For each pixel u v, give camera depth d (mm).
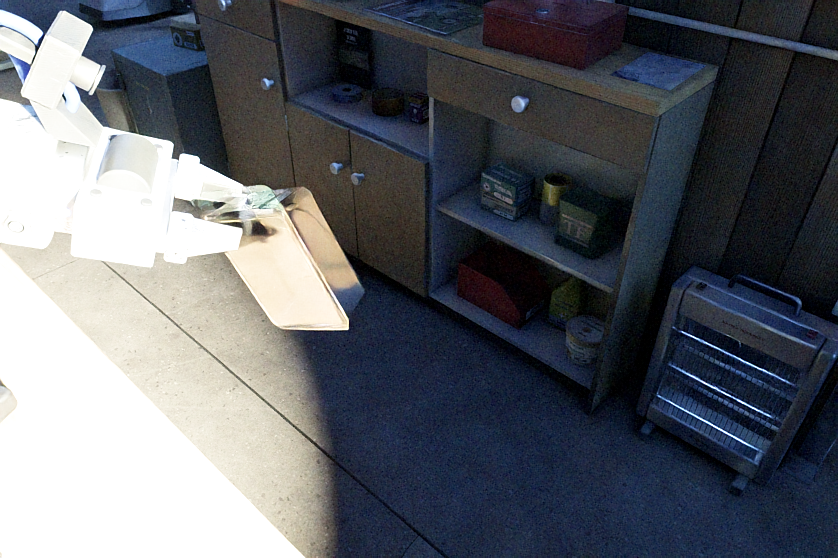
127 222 345
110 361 596
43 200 341
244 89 2130
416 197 1774
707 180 1457
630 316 1614
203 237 370
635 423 1706
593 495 1535
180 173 403
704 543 1440
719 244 1509
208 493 486
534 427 1695
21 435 528
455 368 1863
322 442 1654
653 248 1516
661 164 1314
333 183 2023
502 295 1815
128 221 345
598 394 1702
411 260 1925
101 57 3903
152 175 369
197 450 517
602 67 1313
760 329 1334
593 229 1531
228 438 1664
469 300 1928
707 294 1403
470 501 1521
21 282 687
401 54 1918
